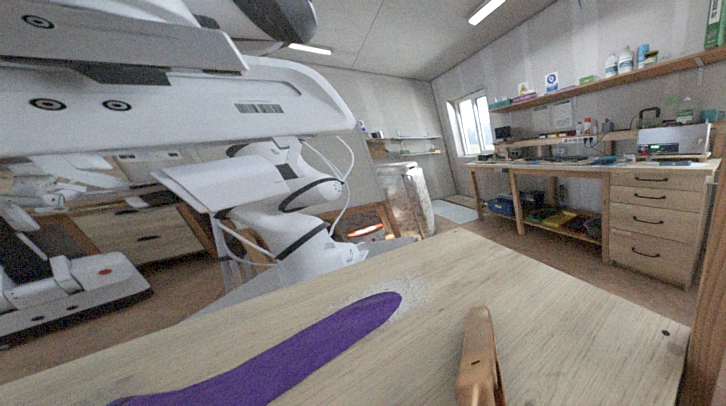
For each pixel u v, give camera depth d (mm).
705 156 1063
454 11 1720
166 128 135
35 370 951
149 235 1693
